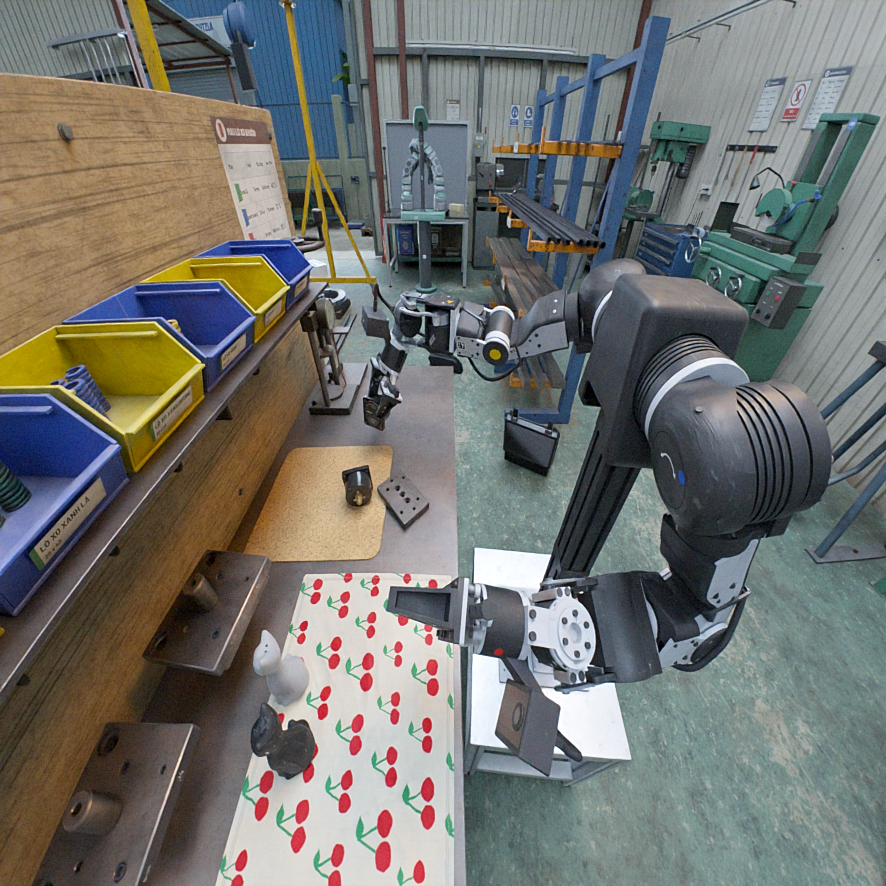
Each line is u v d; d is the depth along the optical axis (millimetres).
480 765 877
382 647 440
